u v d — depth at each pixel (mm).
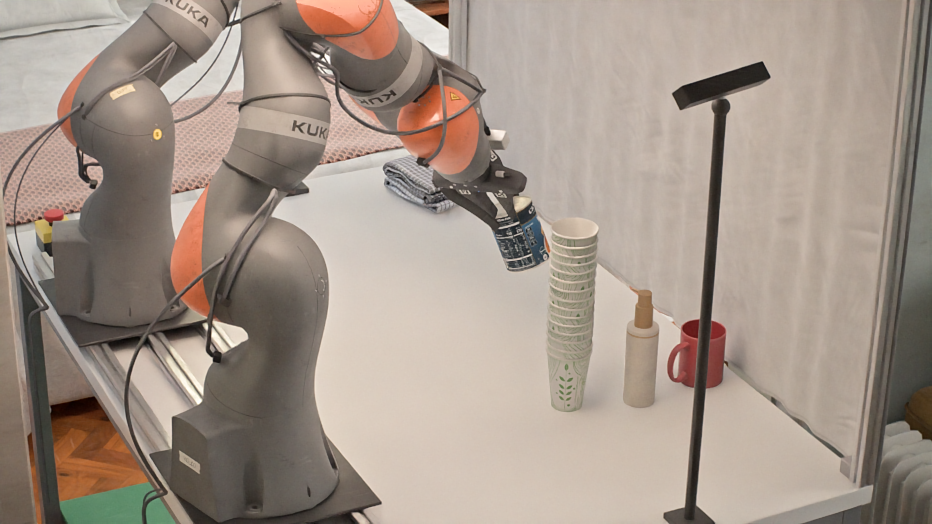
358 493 3039
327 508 2999
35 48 5925
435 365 3490
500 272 3831
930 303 4021
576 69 3819
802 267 3231
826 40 3046
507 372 3470
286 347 2879
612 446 3246
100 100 3392
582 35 3775
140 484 4332
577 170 3903
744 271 3402
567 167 3940
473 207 3488
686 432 3289
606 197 3809
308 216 4056
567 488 3128
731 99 3341
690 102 2660
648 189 3654
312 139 2874
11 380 3089
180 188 4982
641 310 3295
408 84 3037
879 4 2901
